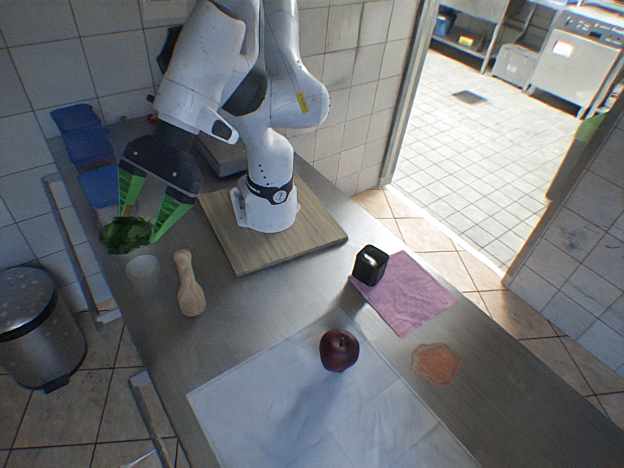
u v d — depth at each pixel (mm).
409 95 2331
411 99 2365
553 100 4138
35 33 1130
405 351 829
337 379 772
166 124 562
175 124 559
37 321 1363
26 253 1521
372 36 1917
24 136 1275
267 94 807
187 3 1330
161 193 1147
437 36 4798
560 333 1968
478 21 4953
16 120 1234
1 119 1207
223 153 1205
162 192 1150
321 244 1022
